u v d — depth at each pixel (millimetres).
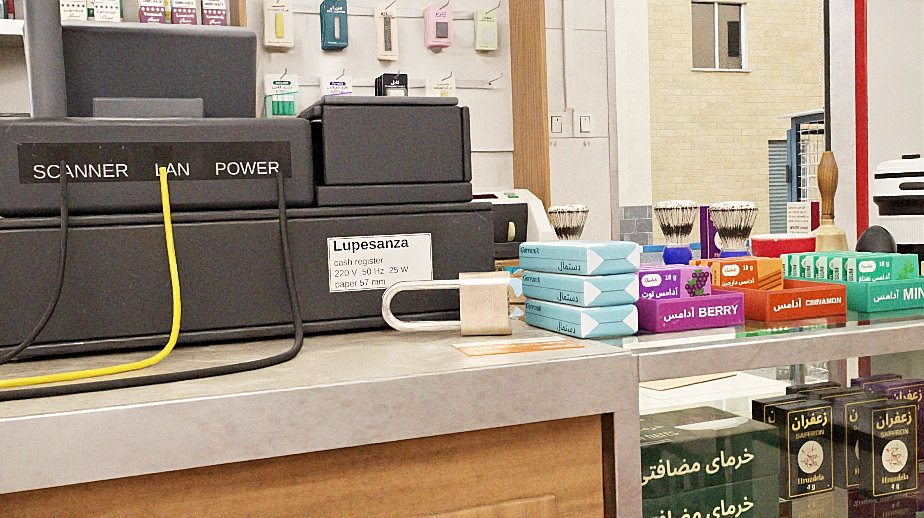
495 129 2648
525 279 744
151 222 677
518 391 578
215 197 701
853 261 776
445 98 766
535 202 2433
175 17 2140
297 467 557
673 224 1017
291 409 526
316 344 691
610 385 602
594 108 2777
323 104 738
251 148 709
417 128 758
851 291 771
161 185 681
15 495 501
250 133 709
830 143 3460
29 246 647
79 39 742
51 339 655
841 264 790
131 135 678
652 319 688
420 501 586
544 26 2464
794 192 3945
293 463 556
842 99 3298
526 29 2541
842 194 3323
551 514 614
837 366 1470
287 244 704
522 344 648
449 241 761
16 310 646
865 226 1434
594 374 597
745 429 808
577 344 638
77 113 772
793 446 876
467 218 766
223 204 705
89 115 776
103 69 761
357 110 739
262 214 705
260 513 550
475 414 567
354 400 539
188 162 693
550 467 619
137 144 679
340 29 2392
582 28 2751
